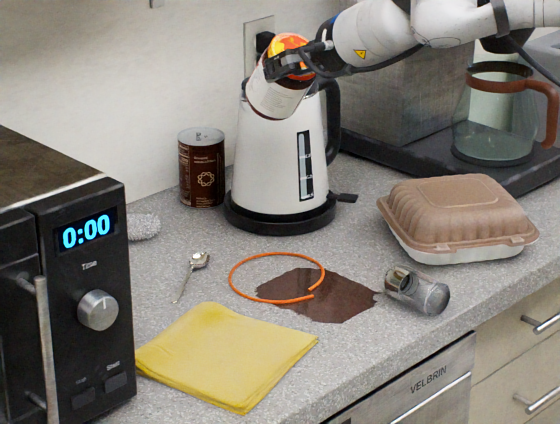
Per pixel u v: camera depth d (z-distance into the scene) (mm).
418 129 1983
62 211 1190
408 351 1494
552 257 1709
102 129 1794
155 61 1830
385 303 1582
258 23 1961
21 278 1177
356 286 1624
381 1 1286
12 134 1360
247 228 1775
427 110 1985
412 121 1963
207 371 1416
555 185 1945
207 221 1813
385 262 1691
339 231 1783
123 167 1849
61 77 1709
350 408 1471
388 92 1938
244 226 1777
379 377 1462
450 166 1895
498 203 1698
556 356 1901
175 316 1548
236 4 1919
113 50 1763
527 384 1856
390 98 1939
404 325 1530
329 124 1868
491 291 1615
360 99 1990
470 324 1587
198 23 1871
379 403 1513
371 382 1453
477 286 1627
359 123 2009
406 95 1928
